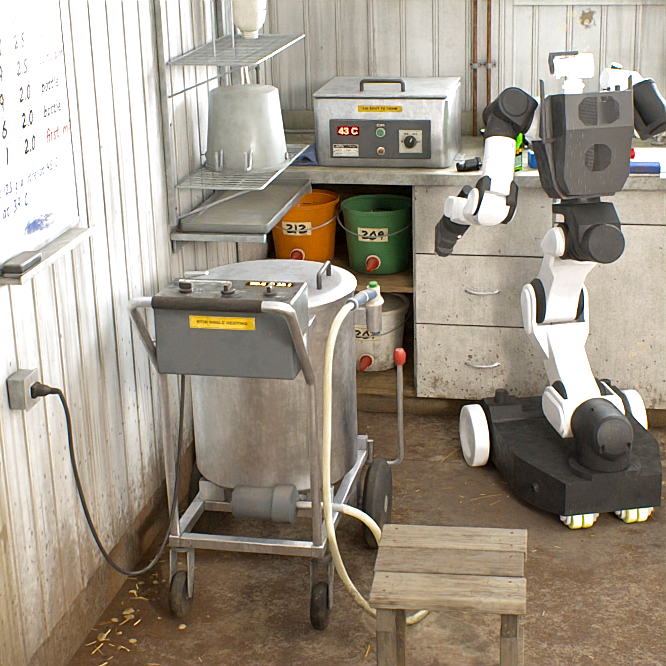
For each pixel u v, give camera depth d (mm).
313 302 3581
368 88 4760
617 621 3652
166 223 4159
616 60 5026
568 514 4081
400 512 4282
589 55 4115
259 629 3667
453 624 3662
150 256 4031
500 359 4805
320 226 4995
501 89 5140
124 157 3794
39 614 3351
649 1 4929
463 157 4829
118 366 3803
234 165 4246
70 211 3396
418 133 4641
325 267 3705
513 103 4004
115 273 3760
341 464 3775
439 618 3692
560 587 3826
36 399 3165
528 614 3698
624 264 4610
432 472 4546
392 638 3081
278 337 3312
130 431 3923
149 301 3224
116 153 3733
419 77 4949
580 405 4162
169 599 3676
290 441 3663
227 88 4319
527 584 3847
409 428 4893
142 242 3946
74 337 3498
